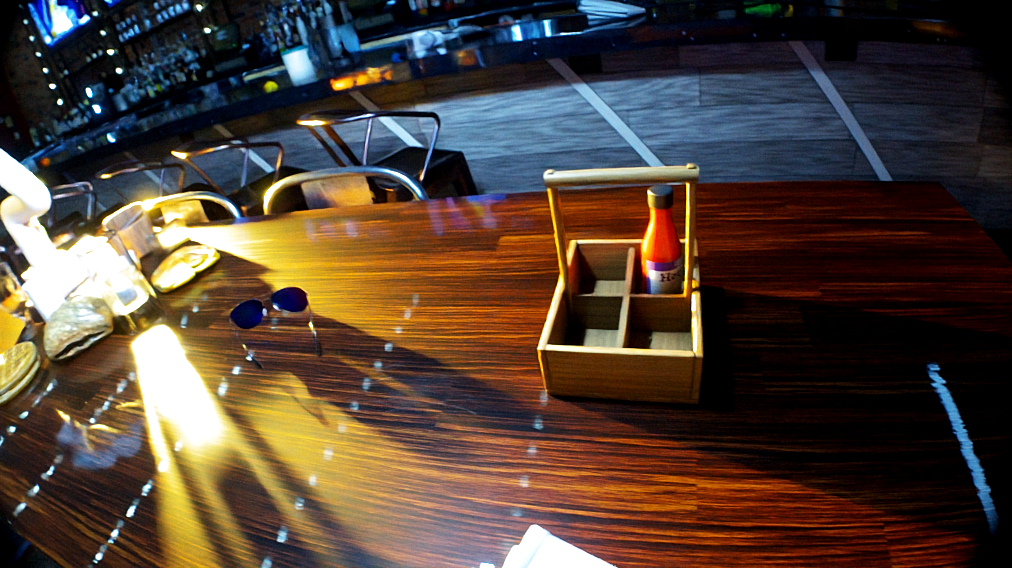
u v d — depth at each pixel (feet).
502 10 12.393
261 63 14.870
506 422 1.684
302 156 7.980
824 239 2.140
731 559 1.140
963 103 4.783
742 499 1.267
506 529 1.357
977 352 1.404
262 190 6.312
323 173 3.716
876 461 1.232
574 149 6.776
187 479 1.709
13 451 2.003
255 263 3.138
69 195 6.591
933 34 3.932
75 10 16.471
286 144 7.903
